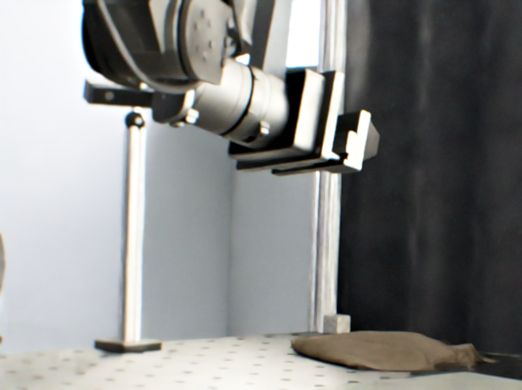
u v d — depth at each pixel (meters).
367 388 1.373
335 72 0.973
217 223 2.305
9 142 1.979
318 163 0.992
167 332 2.235
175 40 0.835
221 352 1.622
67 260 2.071
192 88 0.896
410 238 1.845
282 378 1.422
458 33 1.777
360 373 1.486
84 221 2.091
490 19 1.739
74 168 2.070
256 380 1.400
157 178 2.198
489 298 1.726
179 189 2.235
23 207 2.004
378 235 1.878
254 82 0.951
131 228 1.592
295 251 2.224
